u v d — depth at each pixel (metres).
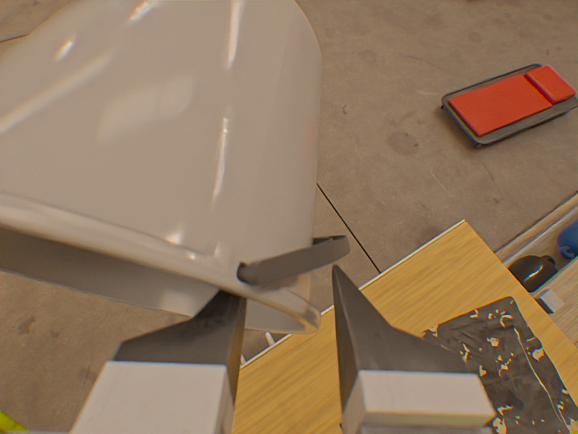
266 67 0.185
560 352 0.515
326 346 0.491
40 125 0.114
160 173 0.120
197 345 0.101
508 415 0.458
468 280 0.556
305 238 0.185
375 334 0.109
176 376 0.091
